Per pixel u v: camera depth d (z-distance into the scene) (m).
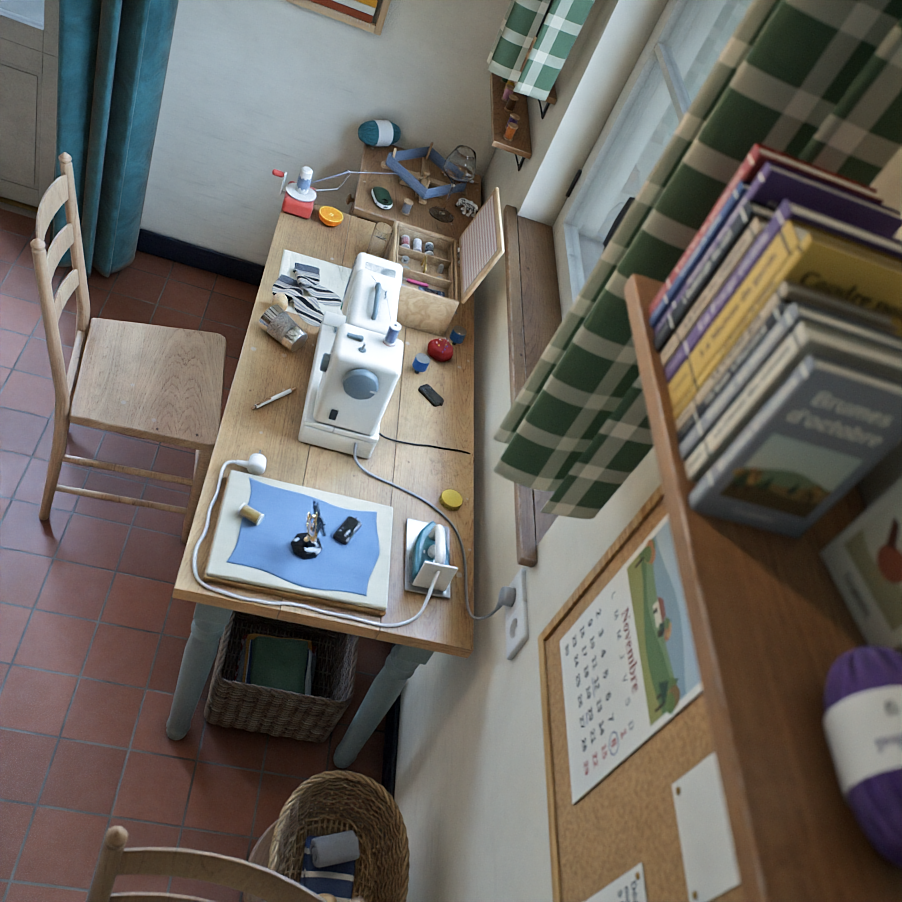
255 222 3.321
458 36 2.825
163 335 2.516
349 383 1.843
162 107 3.006
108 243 3.062
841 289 0.753
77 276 2.318
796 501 0.774
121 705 2.262
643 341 0.948
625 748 1.188
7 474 2.579
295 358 2.192
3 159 3.217
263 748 2.318
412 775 2.147
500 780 1.611
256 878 1.260
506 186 2.780
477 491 2.224
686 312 0.896
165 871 1.262
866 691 0.622
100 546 2.533
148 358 2.439
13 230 3.243
